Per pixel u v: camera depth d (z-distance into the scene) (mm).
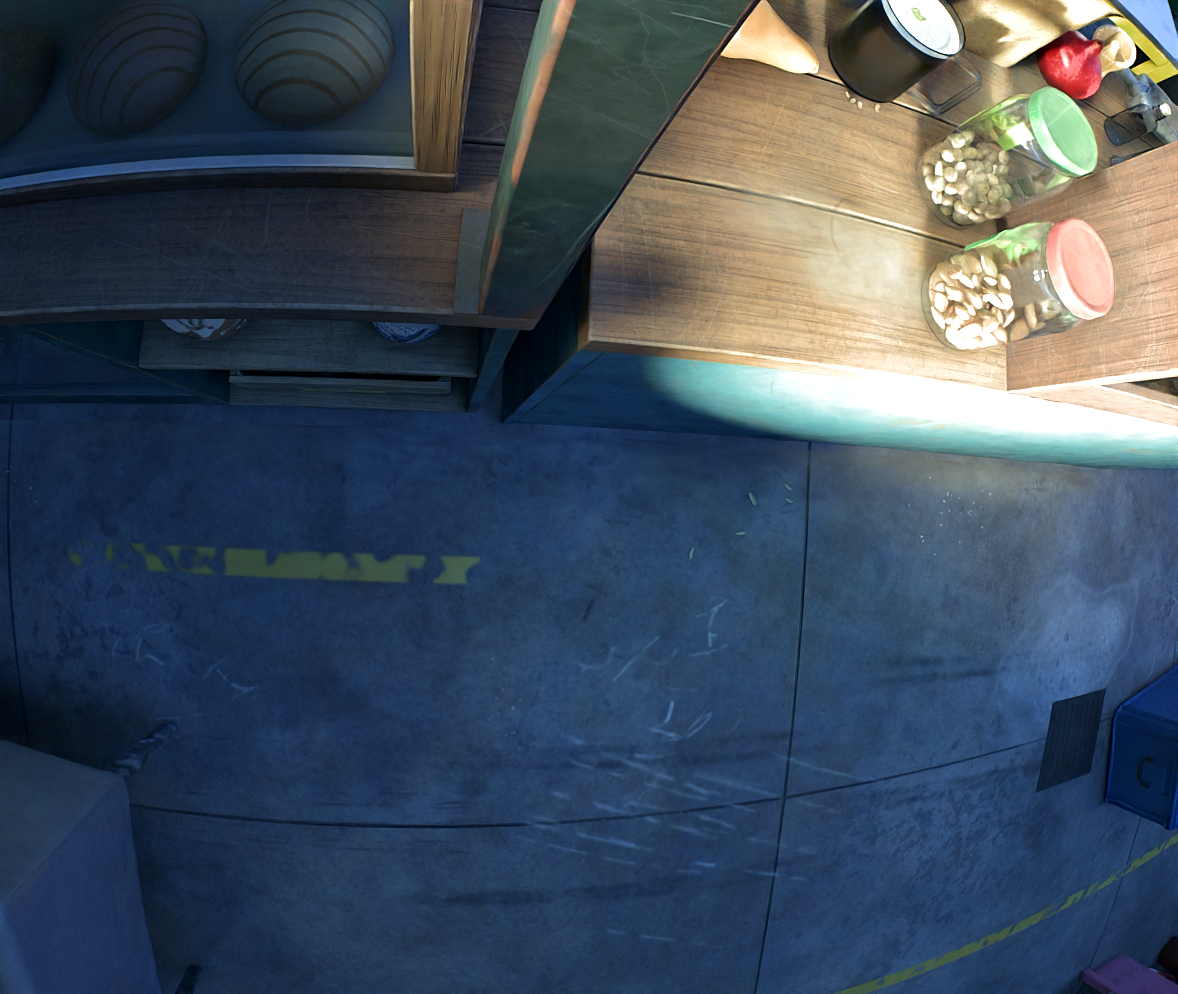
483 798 1294
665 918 1404
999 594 1632
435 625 1267
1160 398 525
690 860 1415
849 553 1498
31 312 321
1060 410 632
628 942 1382
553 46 134
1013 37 523
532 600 1315
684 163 486
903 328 539
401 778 1251
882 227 534
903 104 544
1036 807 1724
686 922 1418
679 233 486
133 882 804
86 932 601
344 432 1217
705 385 727
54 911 535
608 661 1357
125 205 337
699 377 676
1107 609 1776
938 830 1611
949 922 1651
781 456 1448
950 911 1649
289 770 1190
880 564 1522
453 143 326
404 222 387
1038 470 1666
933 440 1221
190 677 1138
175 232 348
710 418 1062
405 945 1248
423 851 1261
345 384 1012
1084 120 407
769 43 458
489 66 397
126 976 692
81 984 546
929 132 550
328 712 1213
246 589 1170
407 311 391
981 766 1642
